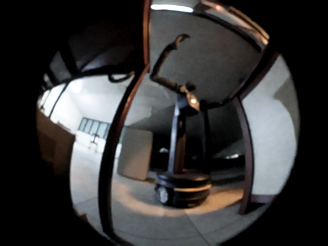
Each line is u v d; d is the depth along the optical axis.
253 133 0.349
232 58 1.288
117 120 0.250
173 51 1.559
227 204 0.359
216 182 1.217
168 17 0.738
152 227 0.193
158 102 4.082
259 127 0.307
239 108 0.478
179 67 2.033
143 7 0.105
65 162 0.122
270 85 0.204
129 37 0.267
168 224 0.232
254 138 0.335
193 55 1.577
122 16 0.142
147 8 0.122
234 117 4.352
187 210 0.392
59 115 2.728
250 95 0.383
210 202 0.477
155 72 0.712
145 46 0.303
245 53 0.972
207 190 0.525
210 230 0.137
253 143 0.336
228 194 0.554
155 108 4.389
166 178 0.561
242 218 0.120
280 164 0.108
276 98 0.177
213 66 1.737
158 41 1.316
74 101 4.094
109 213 0.123
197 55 1.551
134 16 0.159
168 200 0.468
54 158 0.076
